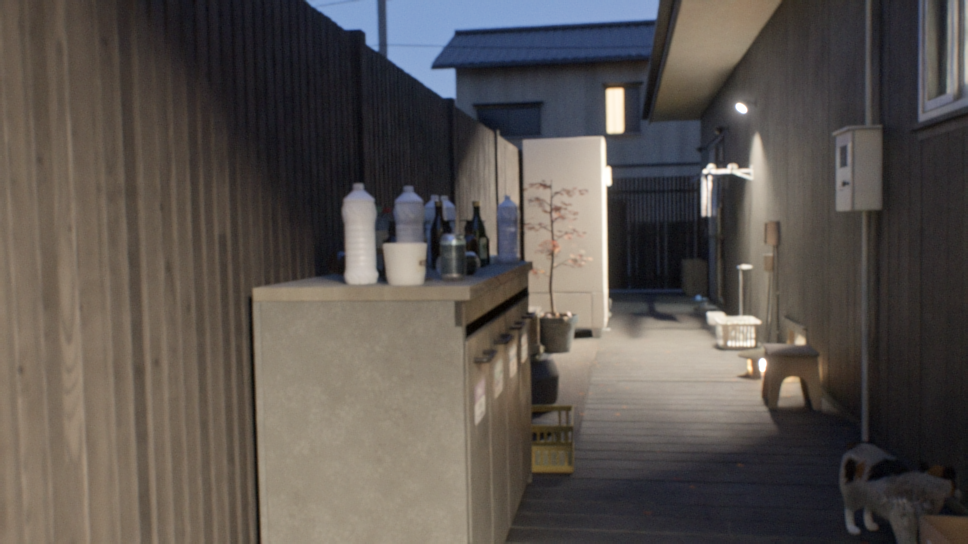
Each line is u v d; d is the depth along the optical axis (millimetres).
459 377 1992
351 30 3025
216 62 1994
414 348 2007
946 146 2957
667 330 8082
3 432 1297
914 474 2522
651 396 5005
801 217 5395
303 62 2536
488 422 2330
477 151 5533
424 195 4058
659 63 8453
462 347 1988
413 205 2292
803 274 5356
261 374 2075
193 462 1863
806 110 5211
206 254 1934
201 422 1900
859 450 2708
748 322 7117
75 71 1444
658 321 8833
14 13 1332
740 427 4206
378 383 2027
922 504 2490
